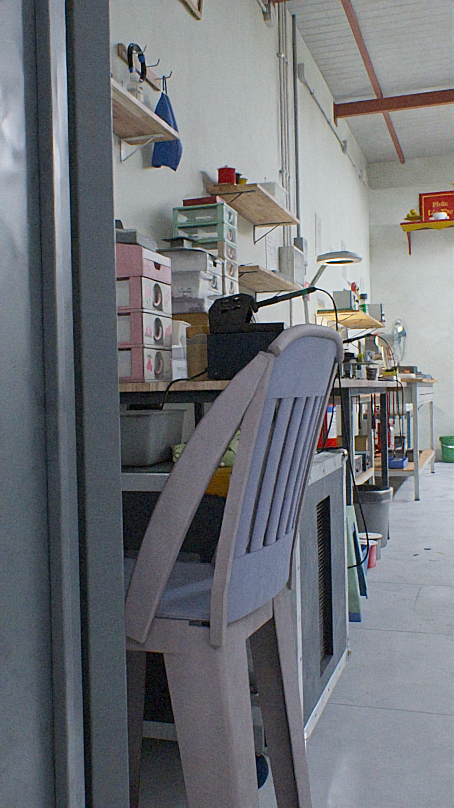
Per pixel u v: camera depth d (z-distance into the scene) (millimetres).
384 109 6194
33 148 673
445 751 1604
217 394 1914
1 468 620
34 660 660
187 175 3105
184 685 995
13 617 632
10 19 644
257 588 1052
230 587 987
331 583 1691
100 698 752
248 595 1029
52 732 685
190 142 3144
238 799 977
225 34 3610
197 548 1424
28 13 670
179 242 2721
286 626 1205
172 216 2945
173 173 2963
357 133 7181
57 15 716
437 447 7982
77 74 741
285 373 979
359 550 2639
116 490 764
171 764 1576
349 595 2418
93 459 749
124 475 1464
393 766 1546
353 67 5704
